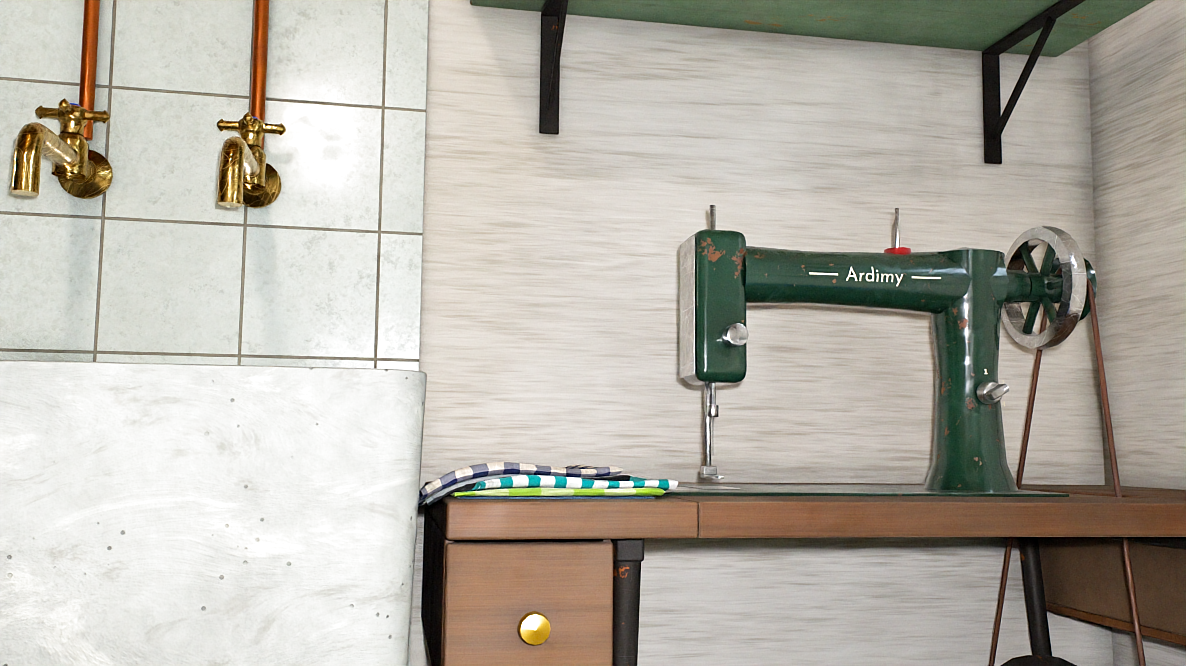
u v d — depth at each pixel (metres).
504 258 1.265
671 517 0.809
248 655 0.638
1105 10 1.287
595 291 1.283
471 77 1.280
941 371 1.082
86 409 0.629
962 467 1.048
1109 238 1.398
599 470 0.866
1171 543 1.040
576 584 0.795
